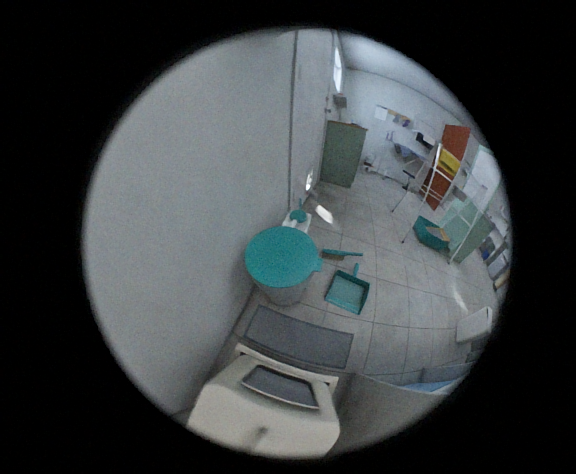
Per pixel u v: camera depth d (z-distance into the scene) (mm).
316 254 406
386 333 506
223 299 416
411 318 537
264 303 630
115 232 61
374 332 521
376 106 1333
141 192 96
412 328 491
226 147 235
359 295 670
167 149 109
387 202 1472
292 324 563
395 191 1841
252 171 374
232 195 332
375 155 2127
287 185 702
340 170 1462
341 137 1141
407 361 357
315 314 605
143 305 116
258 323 553
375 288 698
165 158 114
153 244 143
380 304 627
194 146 158
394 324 533
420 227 1011
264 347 479
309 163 983
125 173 54
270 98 256
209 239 297
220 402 92
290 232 457
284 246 414
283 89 271
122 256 78
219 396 102
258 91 199
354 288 700
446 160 454
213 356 368
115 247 63
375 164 2341
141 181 89
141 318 104
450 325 401
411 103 858
